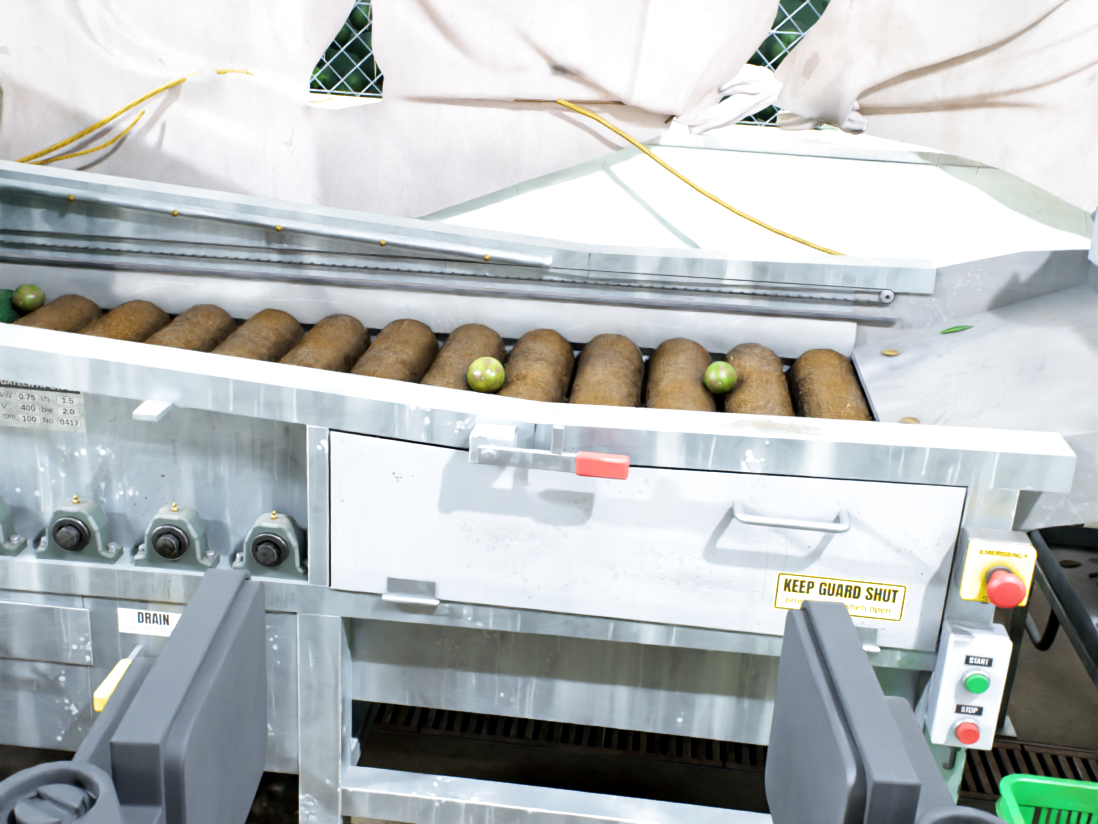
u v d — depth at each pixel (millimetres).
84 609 1583
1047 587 1910
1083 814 1530
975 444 1403
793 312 2196
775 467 1419
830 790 140
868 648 1475
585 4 2697
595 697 1616
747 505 1434
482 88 2790
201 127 2883
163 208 2234
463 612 1528
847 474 1413
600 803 1642
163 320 2291
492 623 1529
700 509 1442
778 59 4402
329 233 2217
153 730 132
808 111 2838
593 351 2155
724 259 2184
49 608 1587
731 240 2927
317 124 2855
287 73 2825
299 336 2270
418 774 1676
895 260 2203
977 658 1423
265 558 1523
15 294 2258
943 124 2756
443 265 2251
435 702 1644
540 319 2247
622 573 1482
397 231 2228
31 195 2277
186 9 2788
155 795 132
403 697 1646
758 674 1579
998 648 1417
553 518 1466
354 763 1741
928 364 2032
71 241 2310
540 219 2957
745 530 1446
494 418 1434
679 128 2929
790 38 4393
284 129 2865
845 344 2204
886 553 1437
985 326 2108
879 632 1473
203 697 140
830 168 2847
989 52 2658
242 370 1479
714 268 2191
